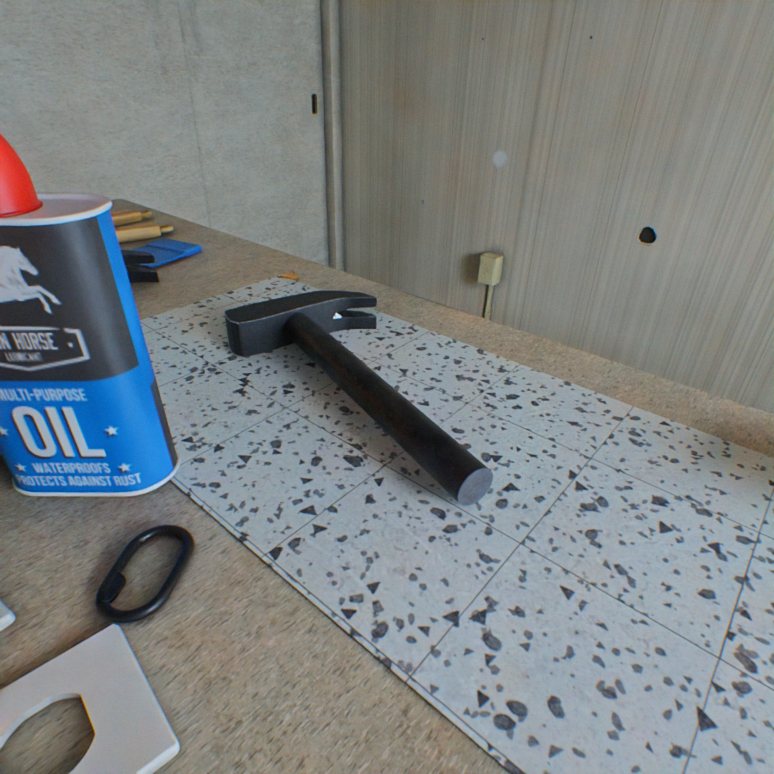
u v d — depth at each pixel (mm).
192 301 577
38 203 252
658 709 217
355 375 388
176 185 1969
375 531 297
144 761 194
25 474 309
